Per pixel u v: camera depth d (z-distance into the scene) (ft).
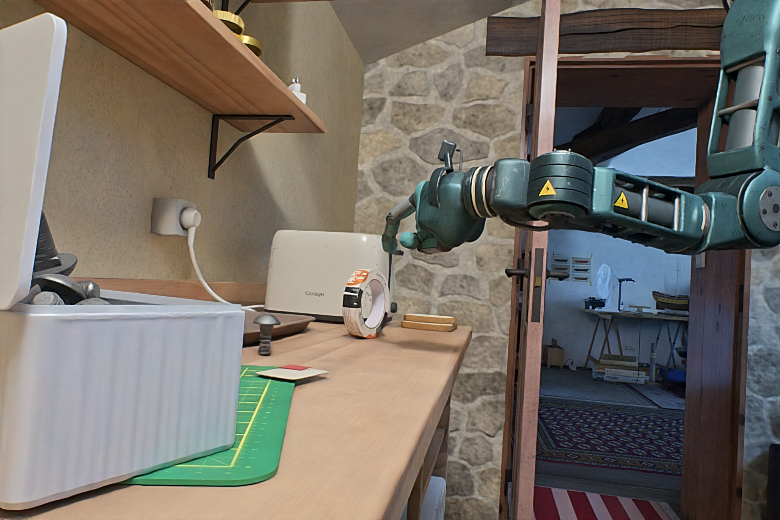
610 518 7.644
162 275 3.180
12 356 0.628
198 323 0.822
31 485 0.627
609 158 19.344
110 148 2.693
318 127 3.777
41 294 0.916
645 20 6.791
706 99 8.003
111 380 0.706
